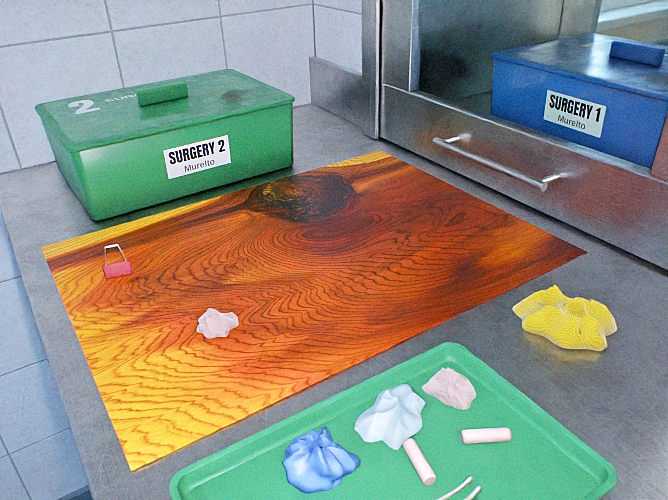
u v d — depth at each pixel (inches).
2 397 45.36
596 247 27.89
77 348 22.89
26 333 44.19
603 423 18.72
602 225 27.80
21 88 36.99
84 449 18.60
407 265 26.98
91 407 20.16
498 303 24.38
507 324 23.18
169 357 22.10
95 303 25.30
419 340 22.55
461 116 33.66
